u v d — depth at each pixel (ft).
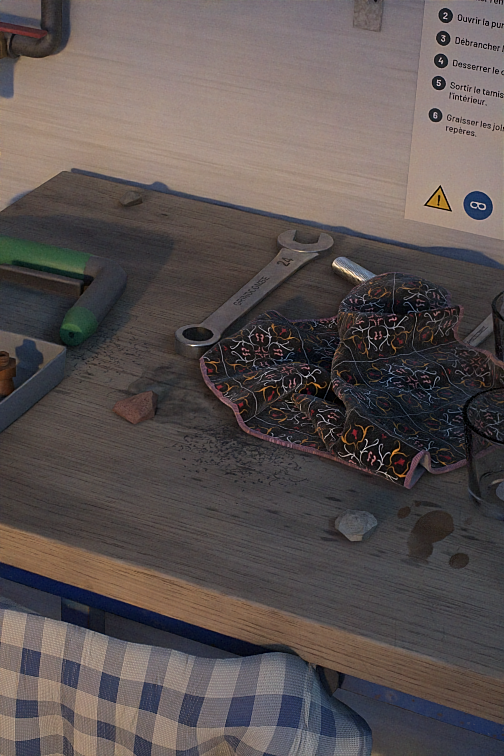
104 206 5.674
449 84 5.253
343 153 5.519
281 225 5.603
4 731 3.999
